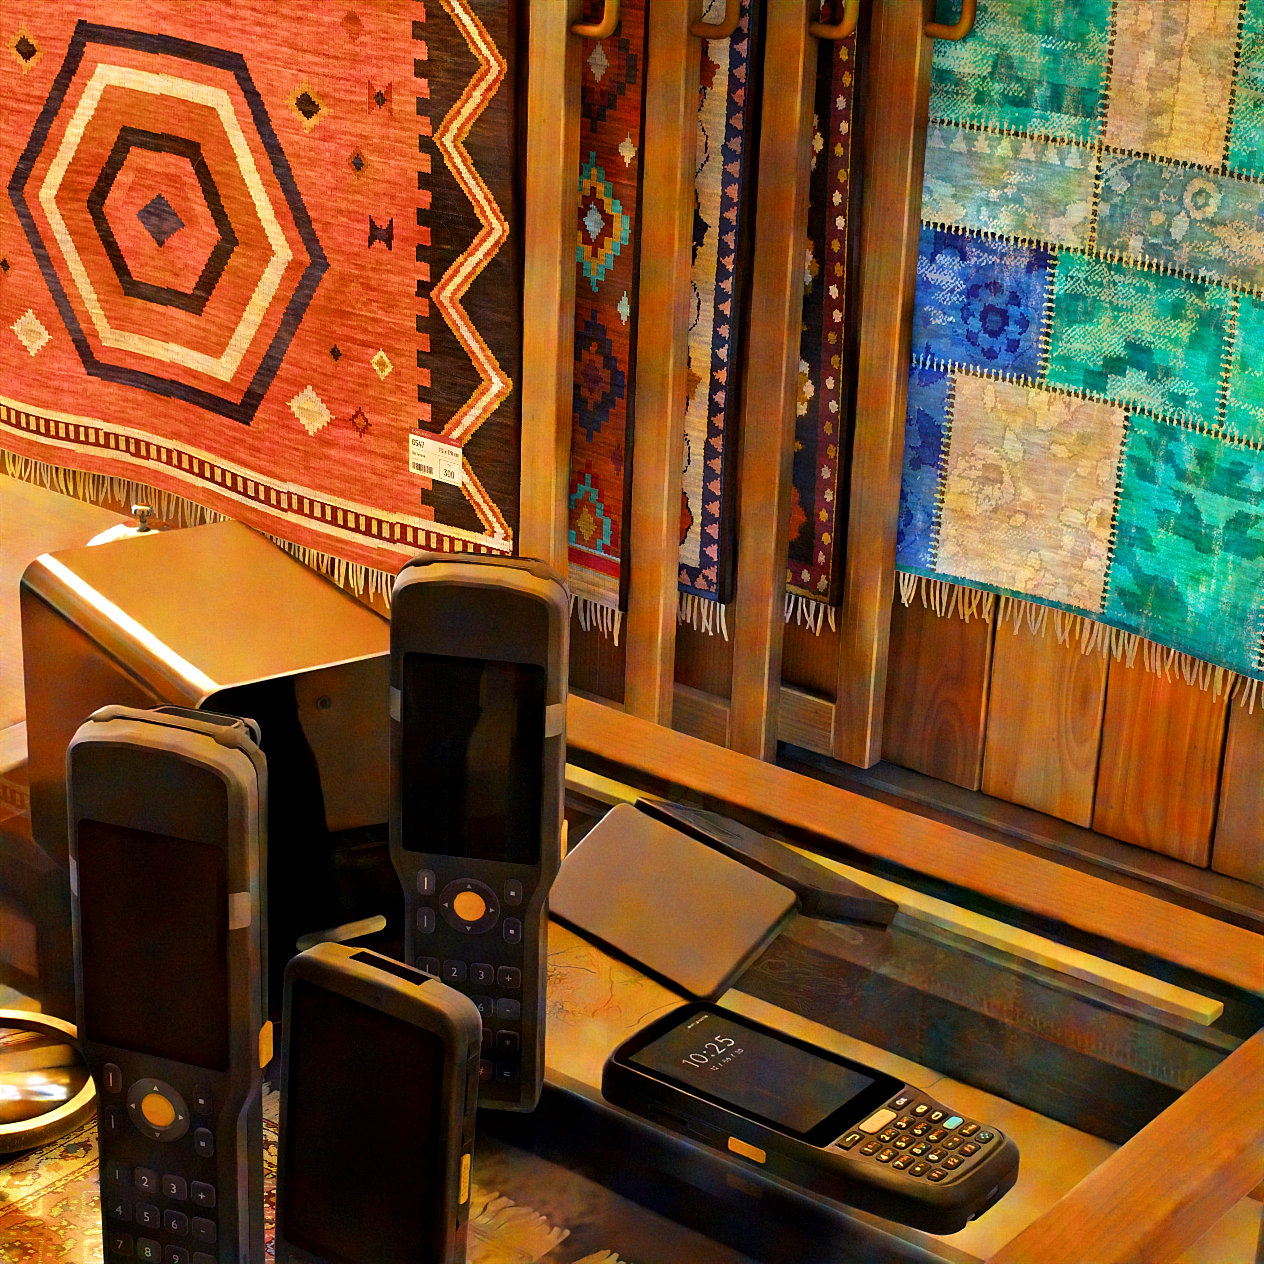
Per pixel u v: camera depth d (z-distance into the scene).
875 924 1.292
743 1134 1.110
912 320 3.136
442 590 1.062
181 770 0.912
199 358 3.429
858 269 3.139
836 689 3.341
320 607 1.233
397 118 3.112
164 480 3.535
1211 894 3.095
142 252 3.435
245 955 0.932
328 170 3.201
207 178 3.329
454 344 3.161
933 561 3.247
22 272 3.586
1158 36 2.890
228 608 1.228
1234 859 3.139
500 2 2.978
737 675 3.279
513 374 3.120
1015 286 3.083
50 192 3.509
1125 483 3.066
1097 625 3.143
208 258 3.367
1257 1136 1.147
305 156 3.218
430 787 1.092
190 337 3.427
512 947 1.111
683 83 2.973
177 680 1.161
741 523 3.212
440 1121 0.903
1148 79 2.912
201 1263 0.979
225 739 0.914
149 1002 0.949
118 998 0.953
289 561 1.283
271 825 1.174
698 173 3.111
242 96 3.255
